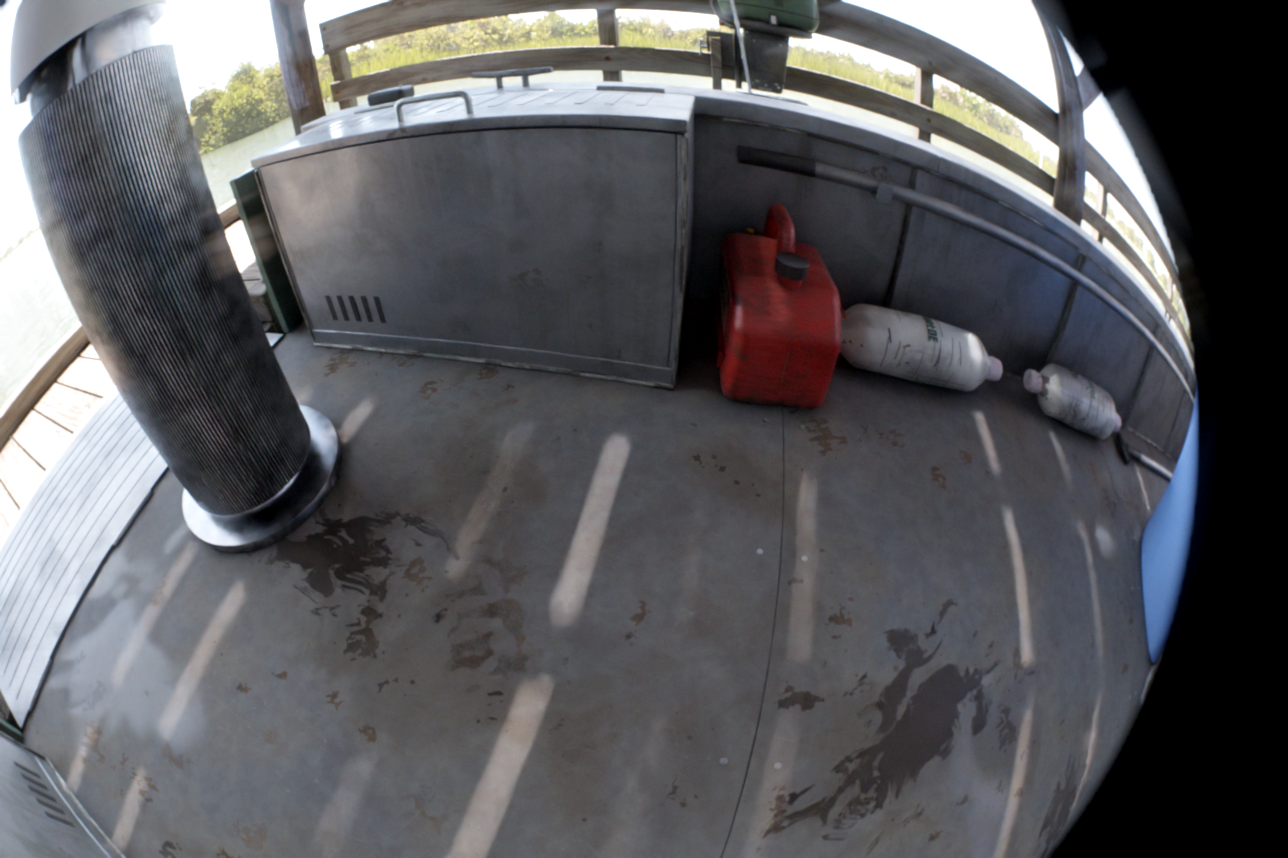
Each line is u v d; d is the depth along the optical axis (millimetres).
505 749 479
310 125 961
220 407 581
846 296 879
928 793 316
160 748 459
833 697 454
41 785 288
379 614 611
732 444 744
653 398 832
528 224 716
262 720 507
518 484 738
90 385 1165
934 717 386
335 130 755
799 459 706
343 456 815
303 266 912
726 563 608
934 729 374
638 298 746
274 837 392
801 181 757
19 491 867
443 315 897
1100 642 290
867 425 734
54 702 473
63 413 1089
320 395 937
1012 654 391
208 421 576
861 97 1527
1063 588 411
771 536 624
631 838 388
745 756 432
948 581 510
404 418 862
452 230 762
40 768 334
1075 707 252
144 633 592
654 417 801
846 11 1212
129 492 802
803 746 422
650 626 565
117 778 407
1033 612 416
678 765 441
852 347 777
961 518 572
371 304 932
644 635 558
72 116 259
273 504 729
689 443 756
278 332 1199
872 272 815
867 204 723
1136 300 335
